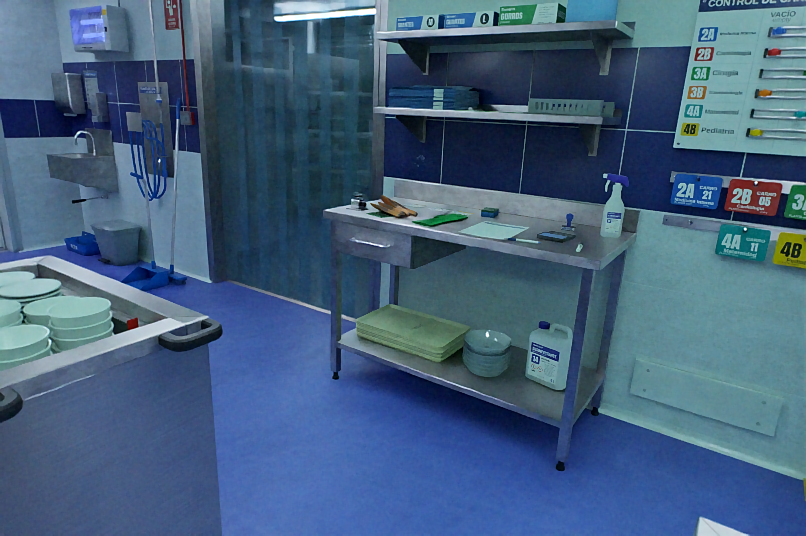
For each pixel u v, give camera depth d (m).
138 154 4.255
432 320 2.825
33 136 4.707
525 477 2.089
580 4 2.020
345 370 2.877
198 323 1.203
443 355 2.520
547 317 2.649
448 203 2.795
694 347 2.292
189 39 3.729
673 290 2.290
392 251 2.350
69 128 4.934
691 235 2.204
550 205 2.486
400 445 2.255
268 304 3.776
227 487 1.968
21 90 4.566
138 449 1.143
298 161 6.480
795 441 2.152
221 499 1.907
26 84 4.588
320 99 8.131
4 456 0.925
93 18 4.327
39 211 4.862
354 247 2.472
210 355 2.983
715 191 2.089
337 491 1.970
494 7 2.464
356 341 2.721
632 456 2.246
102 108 4.475
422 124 2.797
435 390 2.710
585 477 2.103
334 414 2.462
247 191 4.483
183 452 1.244
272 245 5.353
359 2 6.691
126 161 4.534
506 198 2.603
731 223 2.107
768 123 1.962
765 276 2.088
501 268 2.735
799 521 1.917
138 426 1.132
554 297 2.605
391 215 2.432
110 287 1.380
